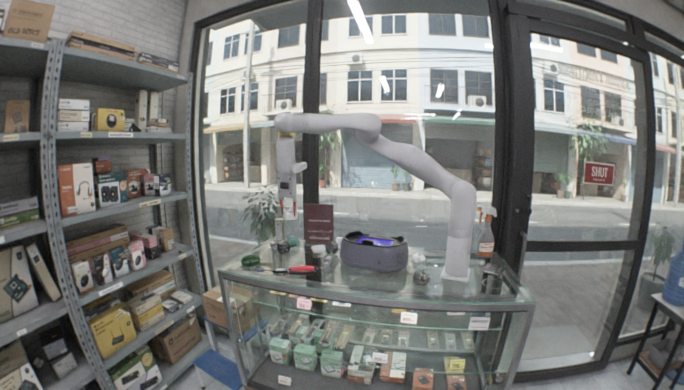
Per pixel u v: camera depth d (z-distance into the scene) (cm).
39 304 47.4
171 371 115.7
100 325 74.5
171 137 122.1
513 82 111.2
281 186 94.6
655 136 92.9
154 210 148.3
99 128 79.1
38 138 45.0
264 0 138.5
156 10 121.8
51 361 45.3
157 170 146.9
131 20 104.3
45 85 43.7
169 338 122.5
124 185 100.6
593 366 118.4
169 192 130.2
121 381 77.8
